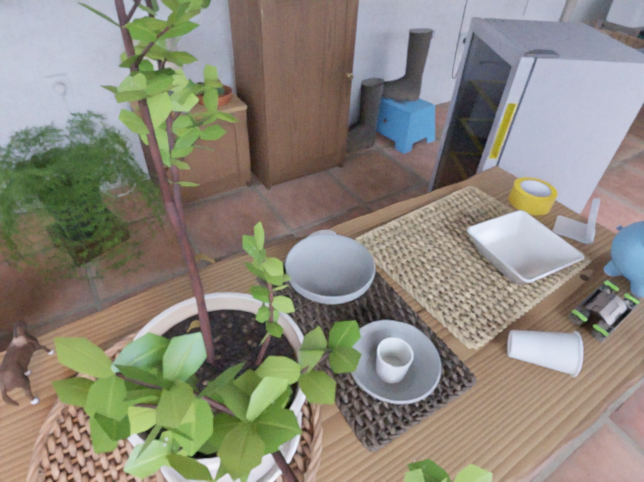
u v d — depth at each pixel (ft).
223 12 6.058
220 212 6.336
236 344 1.791
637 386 4.311
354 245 2.994
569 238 3.411
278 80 5.711
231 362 1.719
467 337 2.580
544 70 3.915
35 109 5.480
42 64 5.228
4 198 4.476
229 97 5.865
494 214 3.628
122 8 0.907
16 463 1.948
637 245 2.776
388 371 2.180
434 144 8.283
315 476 1.882
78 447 1.994
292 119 6.226
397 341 2.288
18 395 2.209
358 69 8.008
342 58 6.064
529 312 2.789
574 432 2.173
